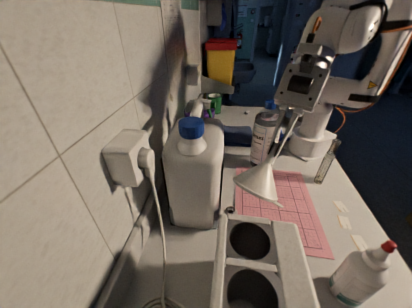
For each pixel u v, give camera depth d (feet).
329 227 1.641
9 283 0.606
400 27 1.531
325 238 1.551
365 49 12.363
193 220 1.575
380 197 5.660
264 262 0.891
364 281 1.028
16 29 0.568
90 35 0.855
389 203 5.476
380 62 1.682
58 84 0.719
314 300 0.767
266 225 1.046
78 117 0.826
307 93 1.335
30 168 0.642
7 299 0.604
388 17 1.561
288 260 0.892
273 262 0.890
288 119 3.082
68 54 0.751
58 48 0.706
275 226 1.036
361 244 1.514
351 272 1.079
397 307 1.189
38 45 0.634
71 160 0.808
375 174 6.461
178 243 1.558
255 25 19.923
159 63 1.659
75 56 0.784
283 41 12.862
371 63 11.751
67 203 0.805
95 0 0.865
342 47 1.258
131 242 1.331
